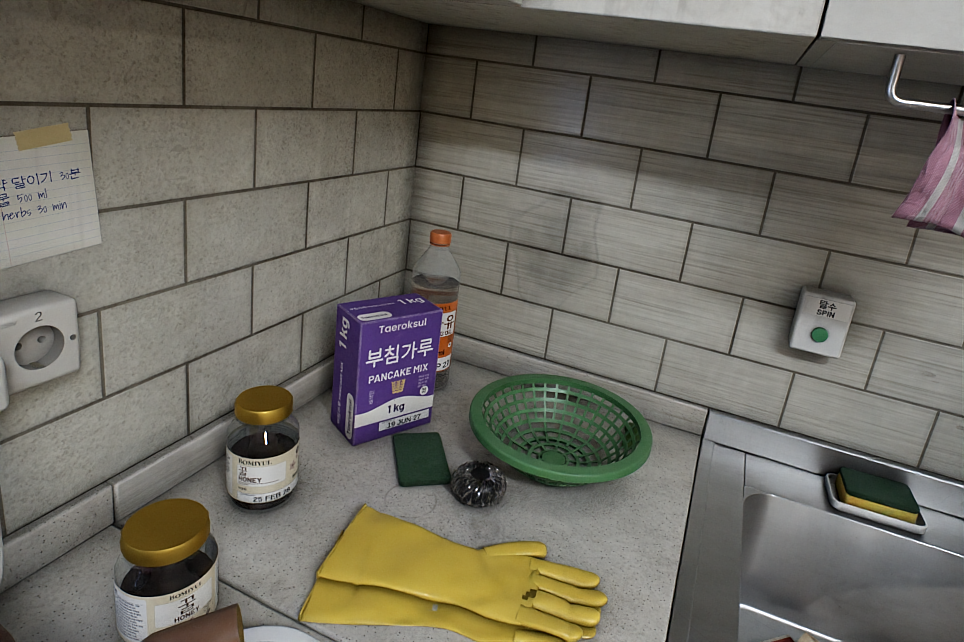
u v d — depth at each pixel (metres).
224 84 0.661
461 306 1.112
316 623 0.560
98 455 0.617
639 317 0.989
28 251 0.509
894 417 0.874
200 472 0.737
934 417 0.854
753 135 0.869
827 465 0.912
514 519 0.734
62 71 0.504
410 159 1.068
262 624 0.552
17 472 0.543
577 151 0.971
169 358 0.674
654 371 0.998
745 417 0.957
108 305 0.591
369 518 0.681
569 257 1.014
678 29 0.634
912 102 0.567
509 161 1.018
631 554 0.702
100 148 0.549
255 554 0.628
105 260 0.577
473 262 1.084
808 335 0.861
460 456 0.844
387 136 0.984
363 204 0.964
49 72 0.495
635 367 1.010
